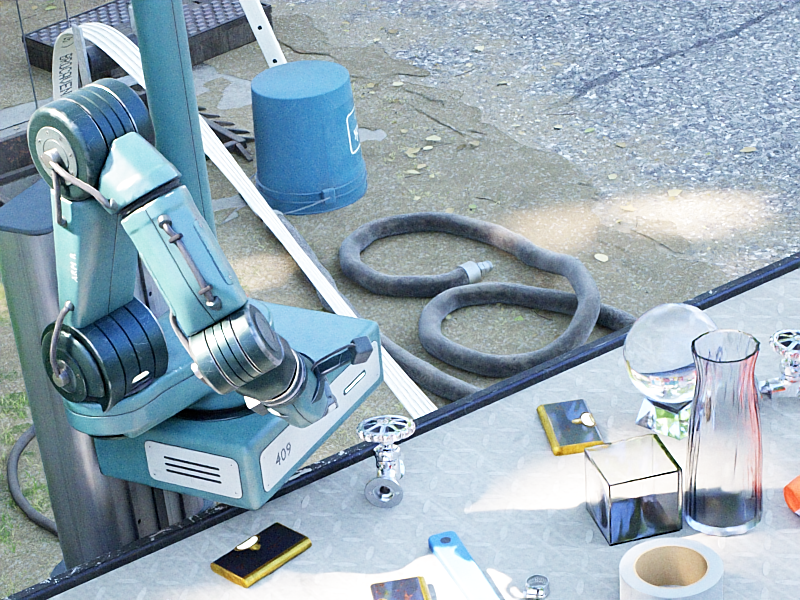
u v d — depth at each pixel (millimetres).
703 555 1912
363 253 4806
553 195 4955
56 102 1732
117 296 1884
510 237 4689
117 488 2139
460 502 2119
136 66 4200
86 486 2114
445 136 5327
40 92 5908
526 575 1998
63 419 2068
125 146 1728
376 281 4592
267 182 5030
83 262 1812
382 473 2120
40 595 2047
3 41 6315
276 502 2158
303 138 4910
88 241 1797
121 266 1857
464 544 2054
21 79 6022
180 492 2041
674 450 2157
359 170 5047
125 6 6203
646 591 1875
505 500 2113
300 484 2174
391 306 4569
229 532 2119
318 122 4894
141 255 1750
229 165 4027
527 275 4619
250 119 5567
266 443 1982
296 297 4655
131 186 1719
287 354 1800
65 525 2165
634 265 4603
